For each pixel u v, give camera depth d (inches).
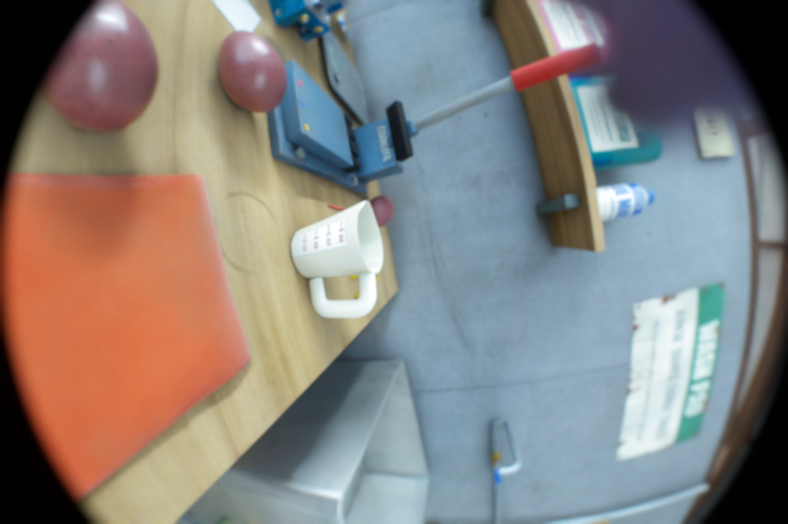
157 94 4.38
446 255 24.54
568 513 24.68
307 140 9.75
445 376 26.31
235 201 7.03
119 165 3.64
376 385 20.70
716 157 15.53
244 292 6.92
